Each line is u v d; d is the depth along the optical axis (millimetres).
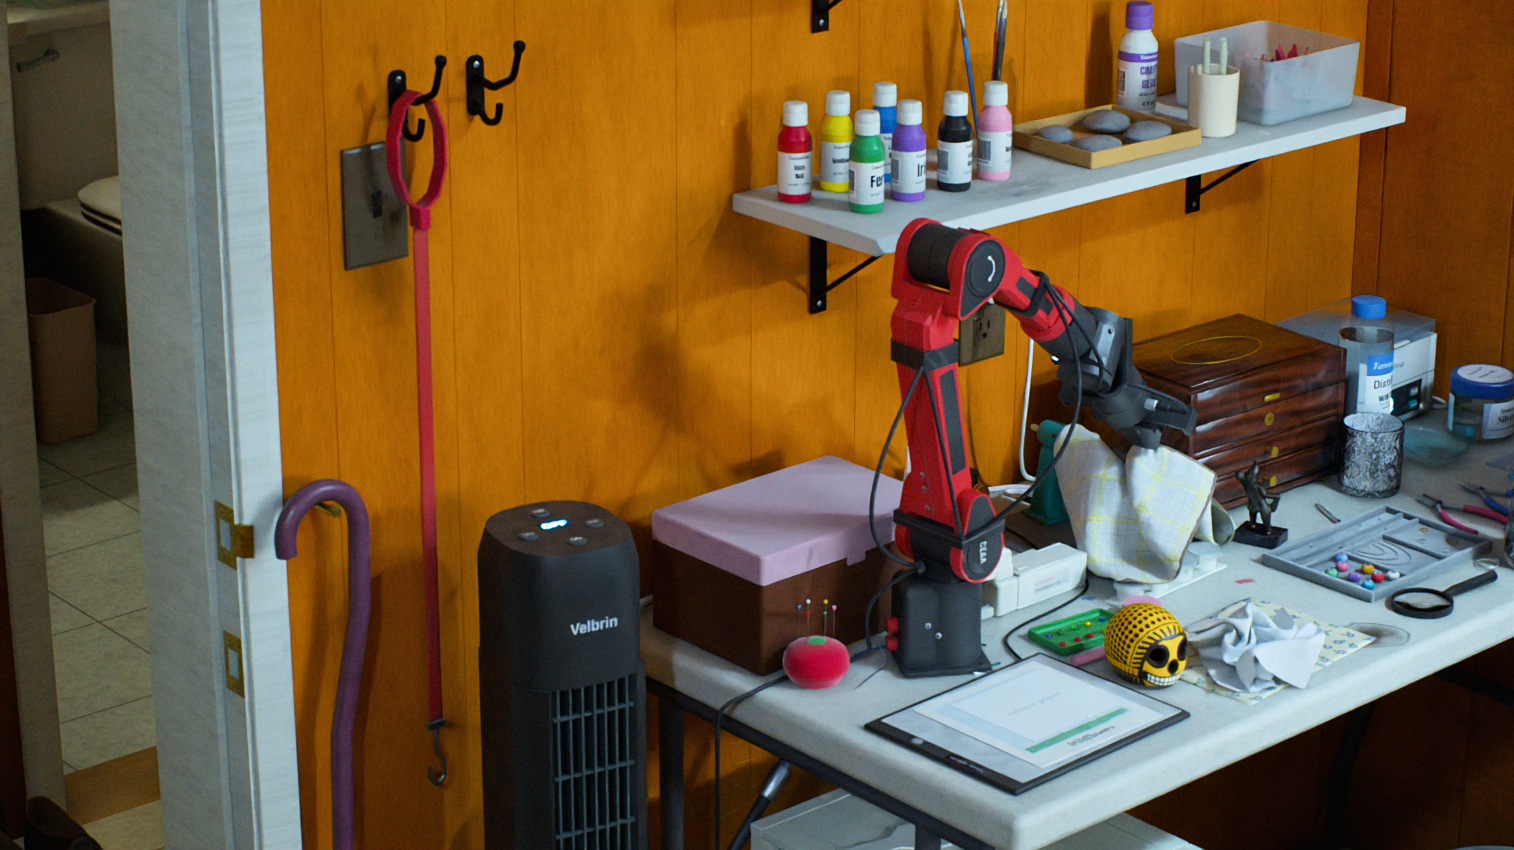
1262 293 3888
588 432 3213
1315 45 3839
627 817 3038
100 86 6043
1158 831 3244
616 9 3099
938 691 3101
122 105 2945
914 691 3101
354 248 2955
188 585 3045
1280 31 3787
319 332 2959
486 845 3106
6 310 4173
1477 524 3520
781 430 3394
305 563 3015
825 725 3031
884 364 3474
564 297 3147
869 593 3207
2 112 4097
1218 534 3478
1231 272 3837
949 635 3131
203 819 3128
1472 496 3603
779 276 3336
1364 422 3635
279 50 2850
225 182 2840
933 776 2926
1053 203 3262
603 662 2967
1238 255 3838
